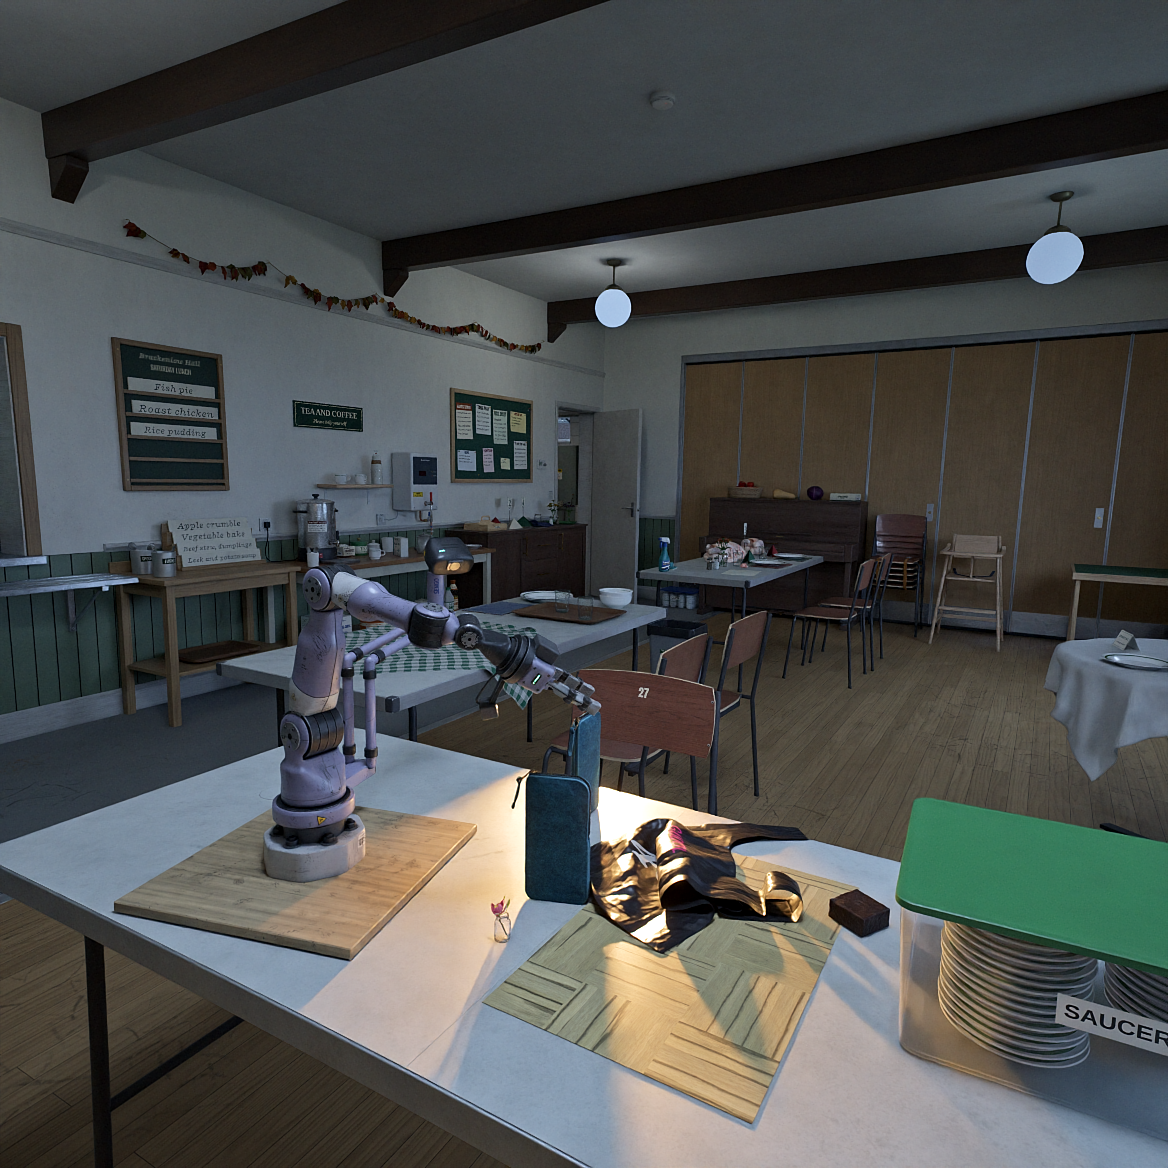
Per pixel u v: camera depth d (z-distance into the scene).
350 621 5.190
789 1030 0.898
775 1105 0.795
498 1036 0.880
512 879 1.212
